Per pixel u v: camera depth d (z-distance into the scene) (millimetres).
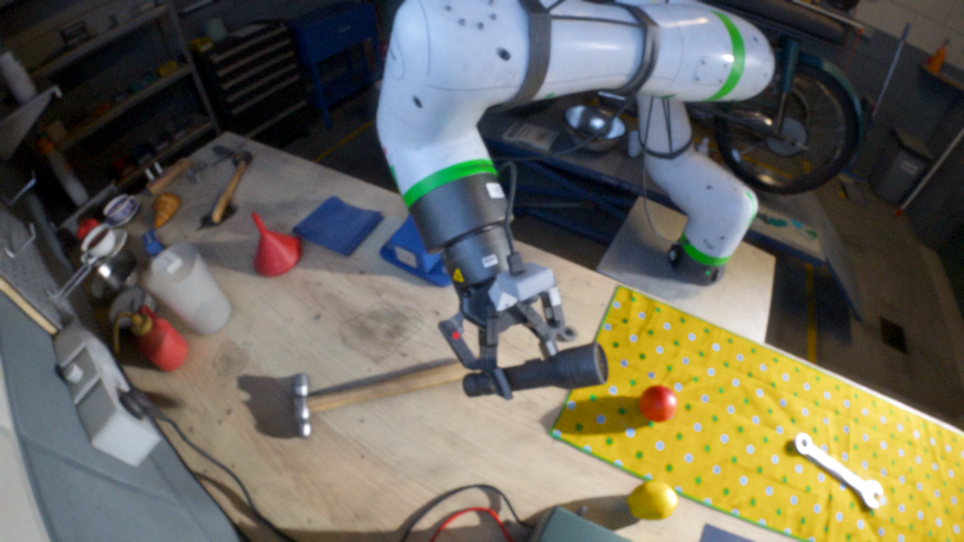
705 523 405
